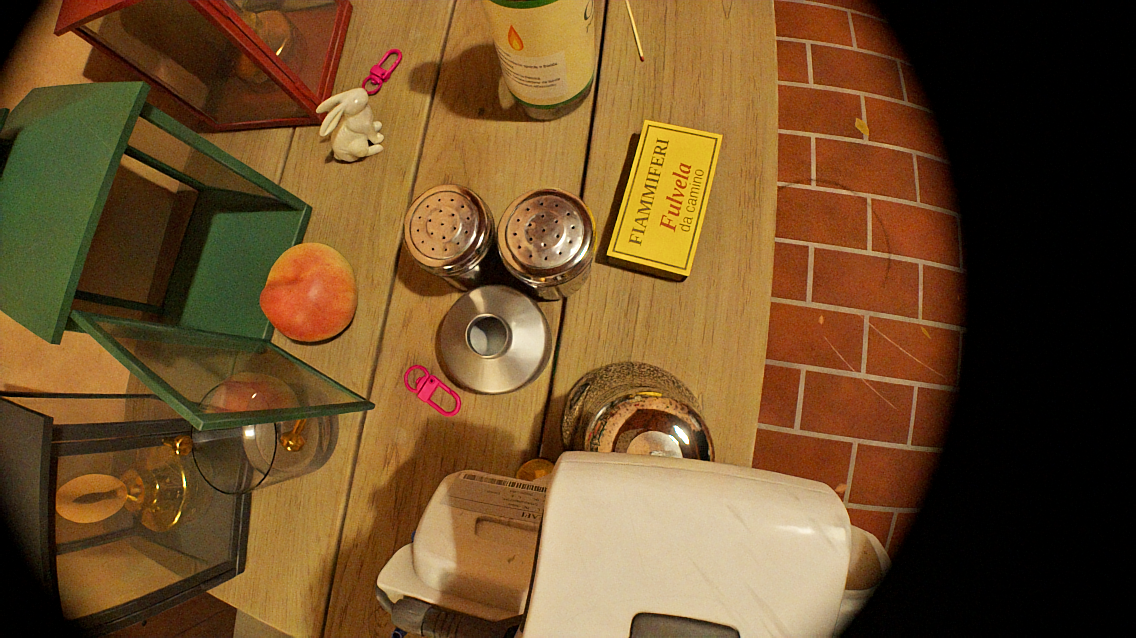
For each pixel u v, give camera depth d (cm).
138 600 27.6
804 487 8.3
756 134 33.6
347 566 36.4
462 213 29.7
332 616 35.9
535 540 17.7
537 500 20.1
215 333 34.2
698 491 8.5
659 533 8.4
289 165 45.9
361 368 39.4
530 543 17.5
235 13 32.0
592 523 8.9
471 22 43.0
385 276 40.4
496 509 19.4
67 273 23.0
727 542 7.9
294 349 41.7
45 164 22.6
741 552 7.8
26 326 23.5
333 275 35.1
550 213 28.0
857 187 95.4
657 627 7.9
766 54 34.4
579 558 8.9
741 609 7.6
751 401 30.4
